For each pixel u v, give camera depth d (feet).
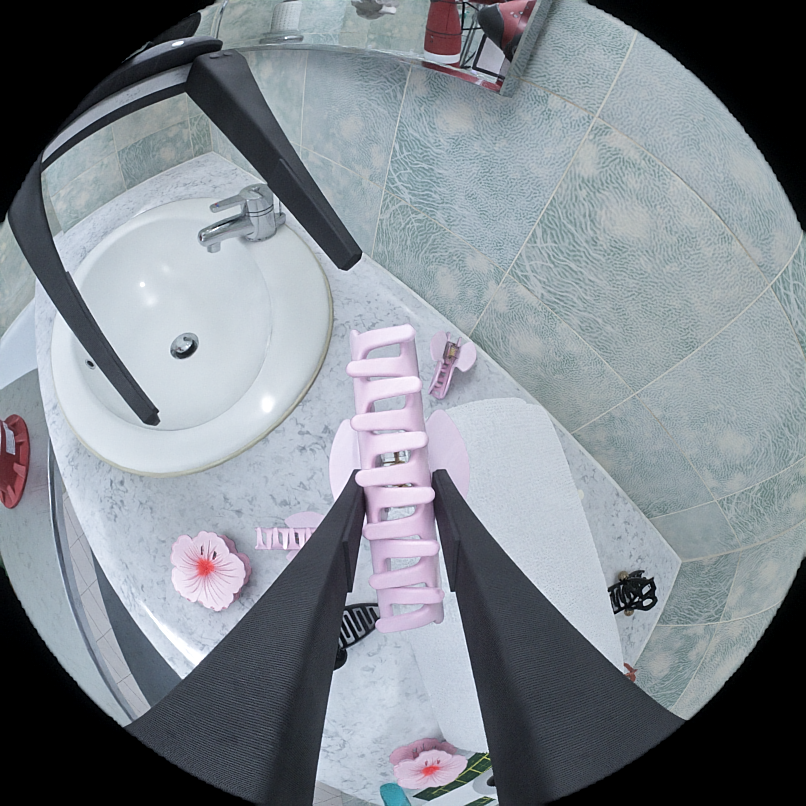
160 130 1.460
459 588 0.190
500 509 0.764
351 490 0.285
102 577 1.881
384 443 0.280
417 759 0.571
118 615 1.762
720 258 0.522
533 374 1.345
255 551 0.928
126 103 0.175
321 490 1.071
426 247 1.324
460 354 1.266
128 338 1.504
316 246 1.599
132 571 0.767
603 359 1.038
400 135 1.001
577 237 0.841
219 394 1.497
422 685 0.811
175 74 0.197
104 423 0.934
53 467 1.127
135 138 1.328
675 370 0.826
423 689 0.804
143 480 0.925
